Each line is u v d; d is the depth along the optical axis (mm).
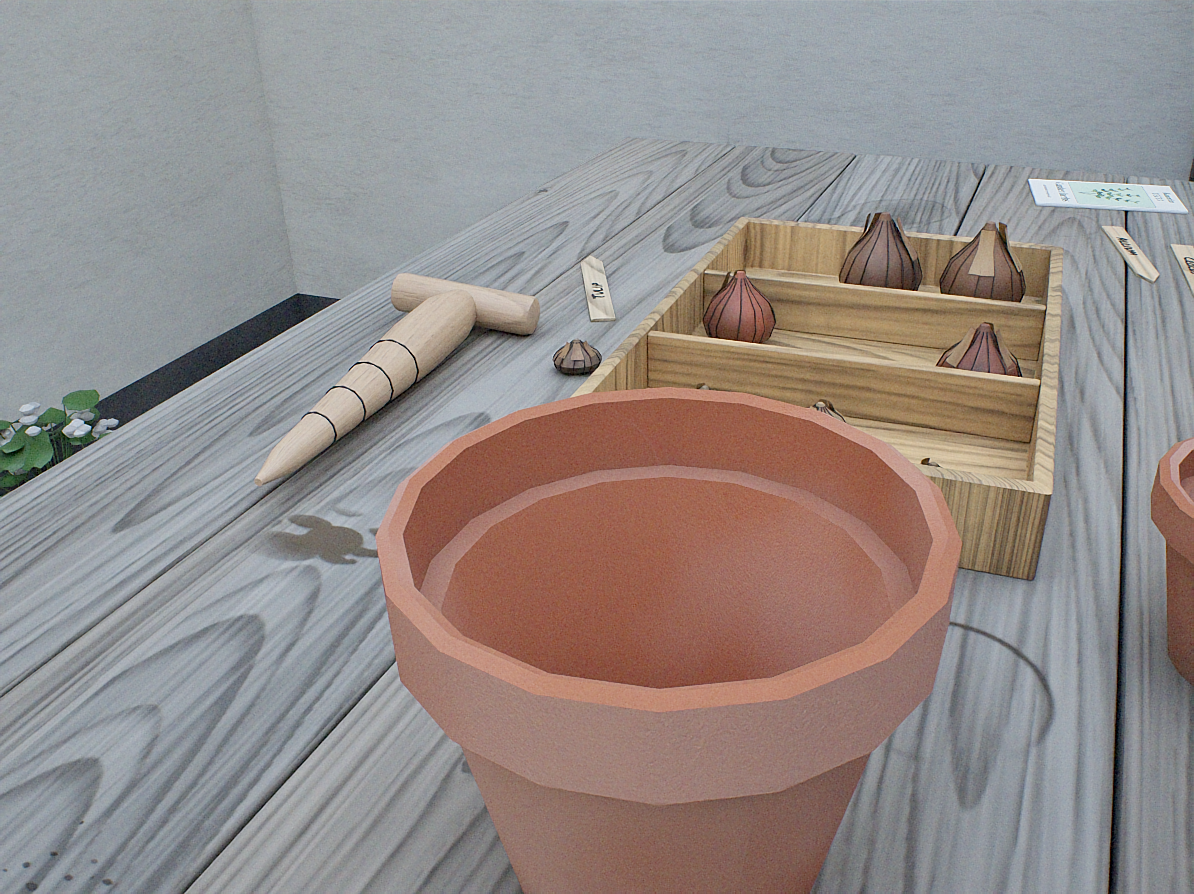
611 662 312
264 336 2234
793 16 1636
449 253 773
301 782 326
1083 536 430
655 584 307
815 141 1710
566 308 670
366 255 2186
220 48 1977
